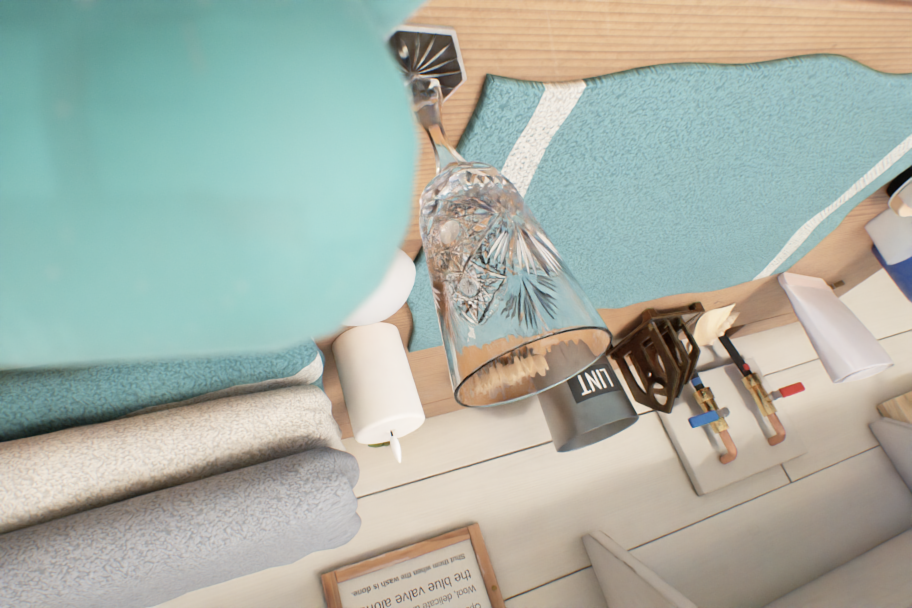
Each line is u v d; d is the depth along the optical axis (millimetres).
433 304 540
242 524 382
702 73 378
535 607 788
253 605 711
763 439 1002
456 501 840
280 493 389
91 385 400
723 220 600
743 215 608
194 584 470
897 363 1211
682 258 656
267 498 386
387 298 397
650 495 918
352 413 520
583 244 543
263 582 727
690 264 682
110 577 365
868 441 1081
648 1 318
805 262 847
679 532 895
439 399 826
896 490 1038
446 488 846
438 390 790
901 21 409
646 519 895
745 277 790
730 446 933
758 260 753
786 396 986
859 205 714
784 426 1027
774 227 669
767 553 912
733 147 478
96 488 381
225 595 710
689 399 1008
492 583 779
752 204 592
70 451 372
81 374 401
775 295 951
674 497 926
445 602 759
